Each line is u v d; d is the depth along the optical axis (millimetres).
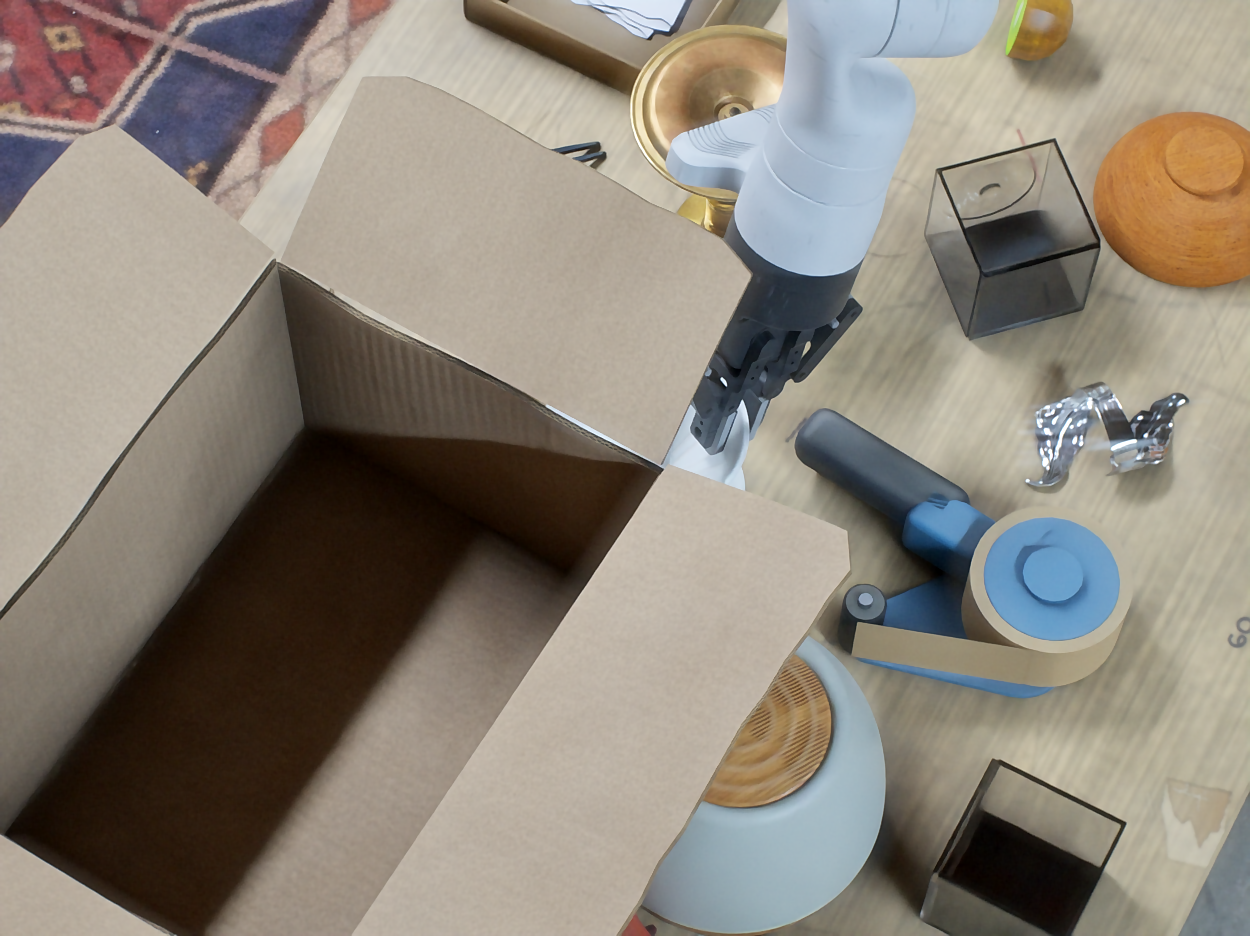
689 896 1636
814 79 1552
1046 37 1945
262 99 2846
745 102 1810
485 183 1641
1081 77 1979
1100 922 1721
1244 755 1768
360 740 1759
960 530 1783
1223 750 1769
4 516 1592
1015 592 1754
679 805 1495
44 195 1629
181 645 1785
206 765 1752
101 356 1628
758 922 1655
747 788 1600
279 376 1772
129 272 1641
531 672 1566
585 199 1624
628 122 1960
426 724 1764
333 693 1772
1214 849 1742
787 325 1673
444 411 1724
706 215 1898
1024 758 1766
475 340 1652
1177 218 1883
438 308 1657
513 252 1641
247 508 1826
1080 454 1855
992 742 1770
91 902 1509
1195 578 1818
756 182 1632
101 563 1667
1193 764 1765
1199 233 1882
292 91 2851
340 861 1726
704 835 1600
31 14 2888
